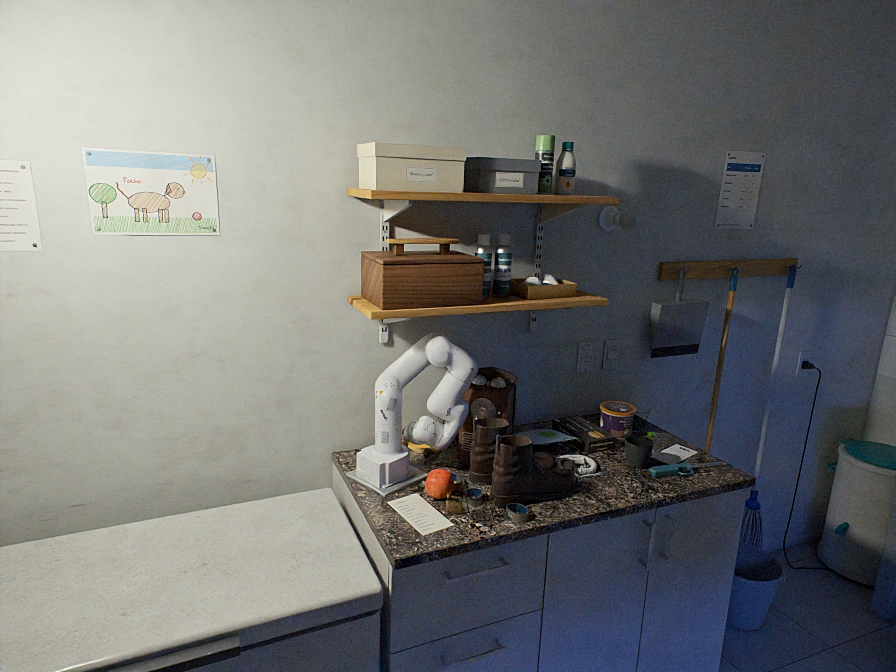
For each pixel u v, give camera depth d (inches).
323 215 70.32
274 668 53.40
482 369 76.88
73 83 58.02
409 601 59.66
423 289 67.08
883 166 108.24
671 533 71.23
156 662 48.01
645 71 83.52
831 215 106.01
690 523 74.31
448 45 71.53
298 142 67.29
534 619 67.33
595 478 73.89
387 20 68.07
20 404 62.65
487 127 76.01
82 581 55.66
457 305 69.32
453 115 73.82
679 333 94.11
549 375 89.58
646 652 76.76
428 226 75.98
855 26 97.25
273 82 64.85
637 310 93.48
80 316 62.84
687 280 96.18
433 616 61.35
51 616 51.39
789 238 103.23
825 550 119.27
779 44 91.94
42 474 65.06
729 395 106.85
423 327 79.13
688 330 94.68
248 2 62.19
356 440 79.14
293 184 68.14
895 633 102.68
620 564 70.95
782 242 102.79
